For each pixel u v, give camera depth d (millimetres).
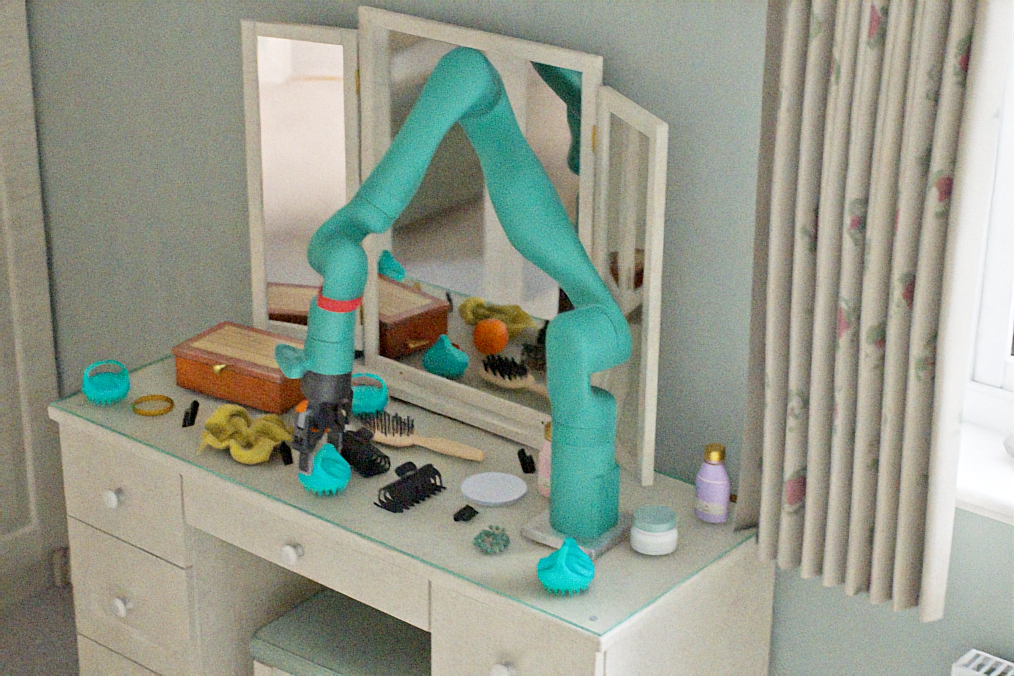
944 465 2686
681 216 2998
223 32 3518
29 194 3944
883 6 2539
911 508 2738
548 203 2855
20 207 3935
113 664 3483
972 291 2599
